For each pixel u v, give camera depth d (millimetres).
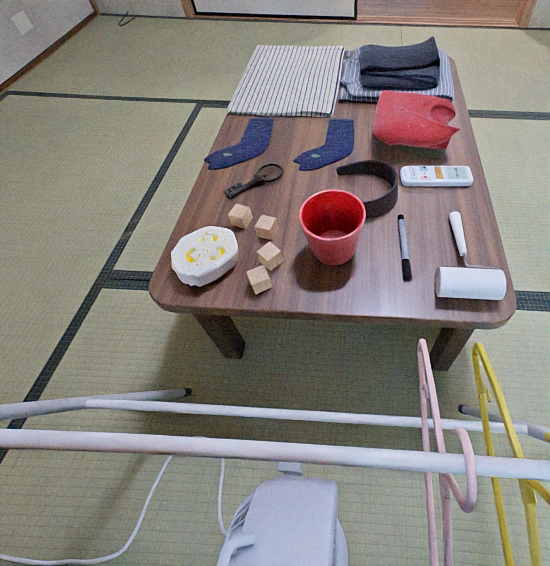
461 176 757
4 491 721
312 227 641
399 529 684
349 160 813
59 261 1056
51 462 750
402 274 627
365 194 747
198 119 1500
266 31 2028
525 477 253
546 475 252
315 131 879
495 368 872
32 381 848
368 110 936
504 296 601
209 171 787
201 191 749
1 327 930
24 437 264
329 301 593
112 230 1129
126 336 915
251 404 818
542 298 991
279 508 487
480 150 1387
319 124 897
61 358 881
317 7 2081
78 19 1999
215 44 1924
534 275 1037
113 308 963
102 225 1141
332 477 733
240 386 842
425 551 666
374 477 734
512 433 345
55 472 739
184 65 1781
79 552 666
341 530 663
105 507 704
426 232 685
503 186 1264
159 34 1992
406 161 812
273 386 842
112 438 263
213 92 1630
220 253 612
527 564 658
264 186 759
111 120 1491
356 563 655
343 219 656
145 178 1277
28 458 754
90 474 736
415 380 853
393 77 961
